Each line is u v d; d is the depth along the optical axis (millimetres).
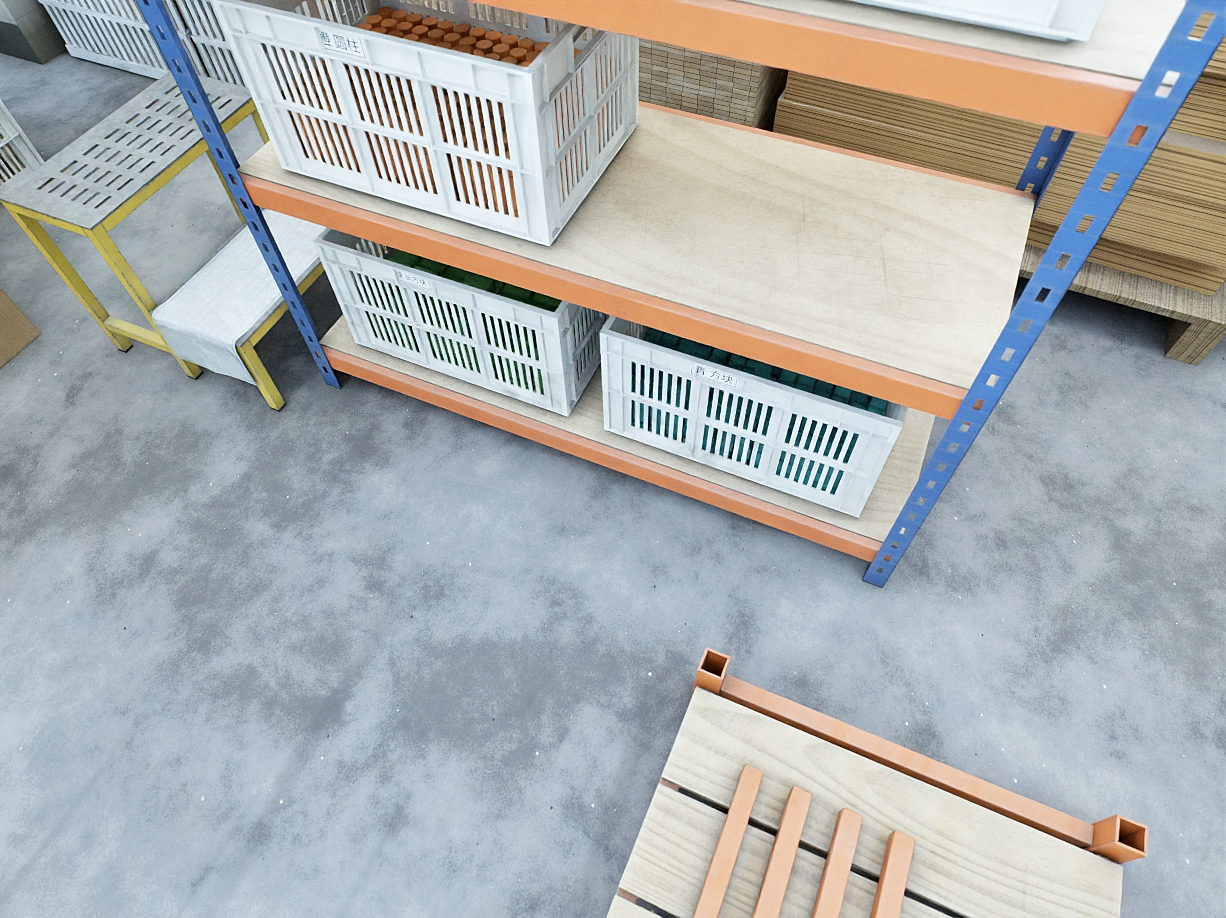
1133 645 1445
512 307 1397
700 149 1388
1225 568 1530
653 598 1512
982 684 1409
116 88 2543
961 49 746
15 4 2498
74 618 1507
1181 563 1537
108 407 1798
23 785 1336
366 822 1295
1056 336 1878
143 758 1358
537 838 1278
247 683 1430
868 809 1166
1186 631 1459
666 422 1511
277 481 1677
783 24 783
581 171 1306
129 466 1704
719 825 1156
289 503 1645
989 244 1238
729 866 1099
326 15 1323
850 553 1475
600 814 1297
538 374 1562
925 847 1136
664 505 1629
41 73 2601
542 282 1237
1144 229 1679
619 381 1449
